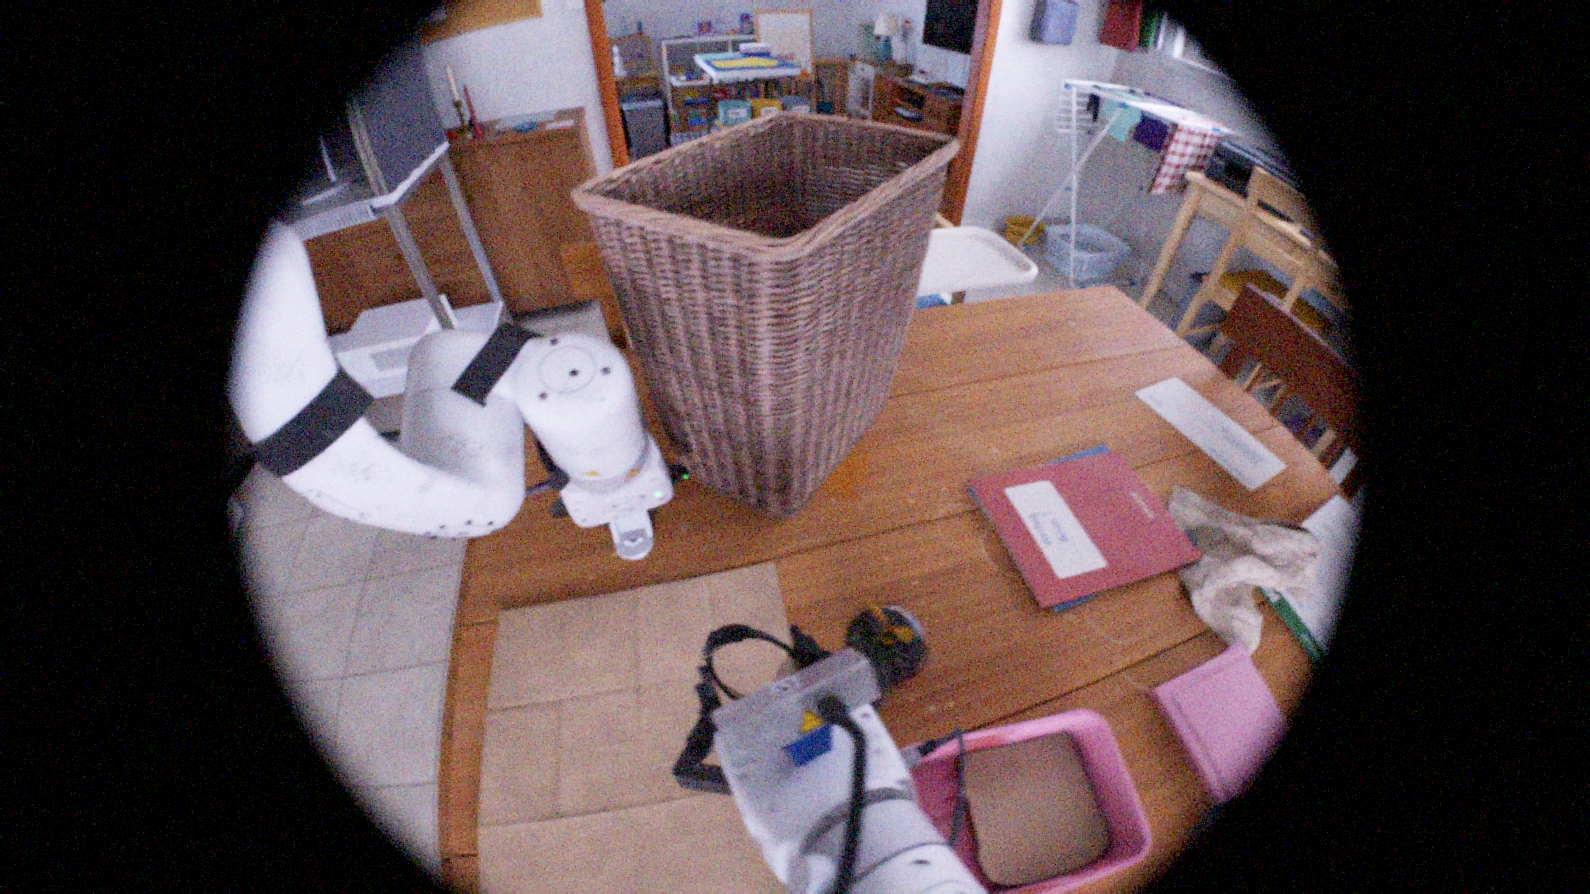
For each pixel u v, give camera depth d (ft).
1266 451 2.197
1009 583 1.747
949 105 10.963
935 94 11.618
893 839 0.695
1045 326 2.924
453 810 1.212
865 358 1.751
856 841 0.642
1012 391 2.493
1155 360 2.708
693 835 1.206
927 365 2.638
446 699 1.510
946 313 3.006
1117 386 2.534
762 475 1.708
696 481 2.073
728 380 1.426
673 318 1.385
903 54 14.051
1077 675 1.510
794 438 1.568
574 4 5.676
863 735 0.731
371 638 3.928
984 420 2.341
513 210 6.176
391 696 3.596
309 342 0.611
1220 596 1.647
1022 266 3.398
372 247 5.887
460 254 6.349
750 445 1.617
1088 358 2.704
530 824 1.199
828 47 18.143
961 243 3.642
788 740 0.839
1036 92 8.112
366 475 0.699
